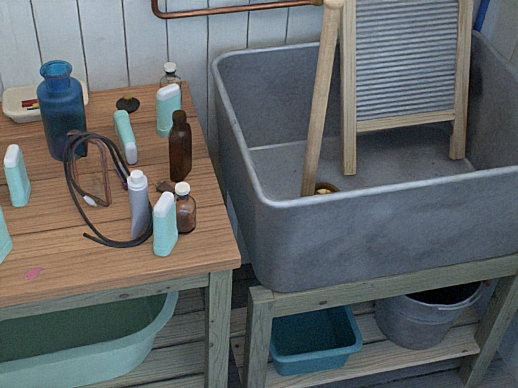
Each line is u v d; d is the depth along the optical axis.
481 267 1.534
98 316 1.810
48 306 1.287
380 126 1.669
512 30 1.720
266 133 1.754
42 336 1.763
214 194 1.399
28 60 1.564
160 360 1.722
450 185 1.305
